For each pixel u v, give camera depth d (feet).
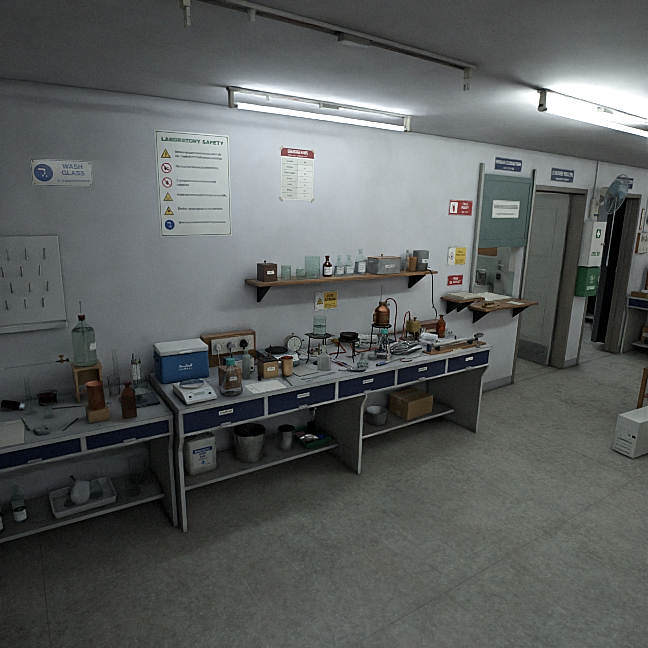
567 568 8.033
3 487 8.744
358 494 10.136
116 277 9.092
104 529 8.801
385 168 11.997
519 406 14.944
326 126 10.853
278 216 10.675
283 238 10.857
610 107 8.680
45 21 5.146
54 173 8.171
